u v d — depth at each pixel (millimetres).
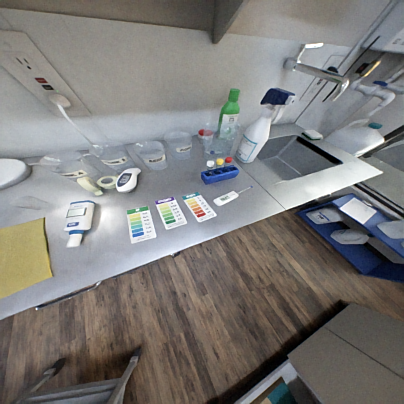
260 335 817
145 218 314
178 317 833
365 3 346
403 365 521
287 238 1209
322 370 600
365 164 534
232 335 806
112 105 351
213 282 959
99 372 684
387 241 829
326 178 461
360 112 842
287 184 426
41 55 240
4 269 234
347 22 372
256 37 327
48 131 354
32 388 555
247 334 815
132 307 842
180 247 284
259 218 343
